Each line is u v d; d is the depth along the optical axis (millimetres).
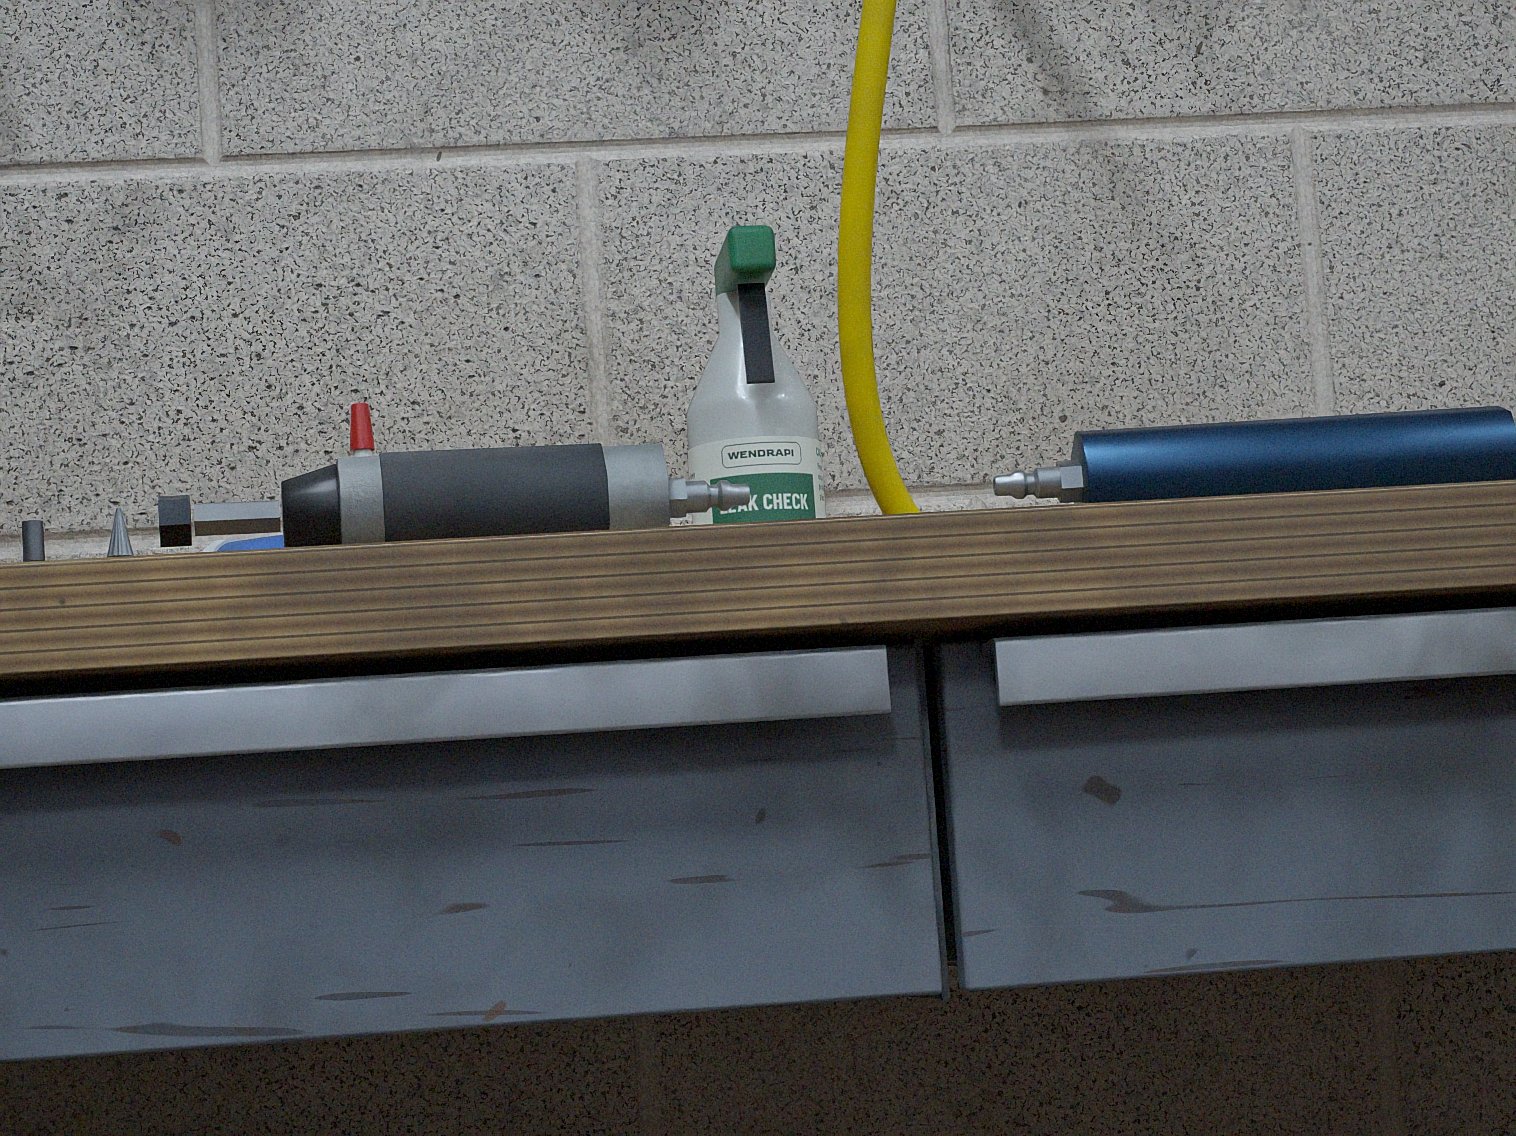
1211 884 1083
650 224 1682
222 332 1648
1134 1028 1655
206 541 1636
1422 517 1073
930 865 1074
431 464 1084
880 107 1442
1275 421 1137
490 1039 1616
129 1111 1591
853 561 1049
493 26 1687
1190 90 1726
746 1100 1627
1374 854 1091
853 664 1053
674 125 1691
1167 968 1078
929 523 1053
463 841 1057
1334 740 1095
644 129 1689
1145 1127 1648
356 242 1662
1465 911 1092
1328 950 1085
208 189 1657
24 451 1628
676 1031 1627
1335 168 1729
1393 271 1726
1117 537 1060
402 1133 1605
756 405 1538
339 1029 1044
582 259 1676
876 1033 1639
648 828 1064
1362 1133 1661
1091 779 1084
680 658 1048
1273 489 1122
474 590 1033
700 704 1046
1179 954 1079
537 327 1668
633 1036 1625
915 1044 1640
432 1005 1048
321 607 1027
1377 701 1099
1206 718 1091
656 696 1044
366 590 1029
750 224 1688
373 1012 1046
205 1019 1039
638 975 1057
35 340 1637
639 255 1679
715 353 1565
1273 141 1727
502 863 1057
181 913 1043
